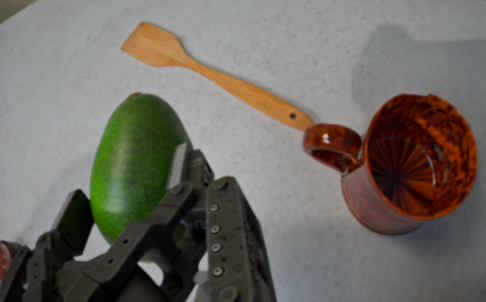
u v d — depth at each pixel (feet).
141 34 1.467
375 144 1.096
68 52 1.588
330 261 1.030
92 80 1.474
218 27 1.410
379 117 0.805
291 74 1.267
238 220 0.318
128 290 0.292
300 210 1.105
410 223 0.775
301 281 1.028
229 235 0.305
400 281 0.952
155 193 0.505
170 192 0.411
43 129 1.459
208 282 0.264
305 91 1.234
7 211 1.366
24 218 1.328
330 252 1.040
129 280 0.305
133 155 0.513
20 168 1.424
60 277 0.348
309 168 1.143
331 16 1.318
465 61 1.132
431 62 1.164
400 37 1.225
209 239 0.310
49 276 0.341
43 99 1.524
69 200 0.533
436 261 0.941
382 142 1.093
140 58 1.423
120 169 0.504
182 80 1.358
